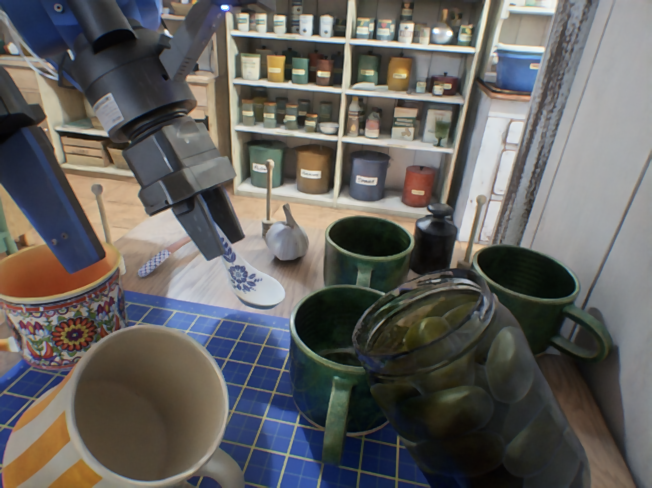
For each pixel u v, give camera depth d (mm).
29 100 2970
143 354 248
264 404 328
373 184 2866
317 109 3004
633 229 345
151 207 356
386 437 308
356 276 415
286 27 2701
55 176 171
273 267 512
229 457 227
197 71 2931
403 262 418
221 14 358
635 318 326
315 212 2864
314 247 563
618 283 356
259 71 2689
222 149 3025
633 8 395
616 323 350
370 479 279
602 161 412
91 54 344
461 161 2890
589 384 378
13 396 321
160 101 358
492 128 2265
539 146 566
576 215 452
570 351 369
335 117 3006
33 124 171
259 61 2661
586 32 491
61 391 193
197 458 213
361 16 2680
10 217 2083
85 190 2967
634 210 348
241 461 285
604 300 373
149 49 359
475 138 2496
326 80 2599
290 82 2713
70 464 181
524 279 443
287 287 476
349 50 2506
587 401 353
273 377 353
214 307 432
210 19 350
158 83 359
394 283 425
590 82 464
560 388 364
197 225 389
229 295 456
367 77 2659
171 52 360
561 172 508
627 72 390
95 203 2783
